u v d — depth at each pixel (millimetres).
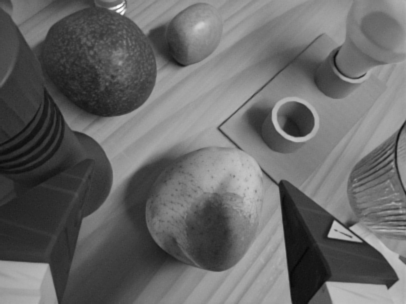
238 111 276
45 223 106
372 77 306
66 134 161
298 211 139
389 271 114
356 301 107
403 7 193
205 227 184
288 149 258
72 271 223
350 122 287
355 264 114
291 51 309
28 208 111
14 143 123
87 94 207
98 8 214
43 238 100
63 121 156
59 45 200
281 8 324
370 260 117
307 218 135
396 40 204
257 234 248
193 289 229
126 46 201
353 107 293
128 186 247
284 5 326
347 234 129
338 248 120
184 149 262
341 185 270
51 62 207
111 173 238
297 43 313
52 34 208
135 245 234
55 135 145
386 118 298
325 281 111
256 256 242
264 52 304
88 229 233
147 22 297
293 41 313
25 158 137
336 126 284
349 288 110
